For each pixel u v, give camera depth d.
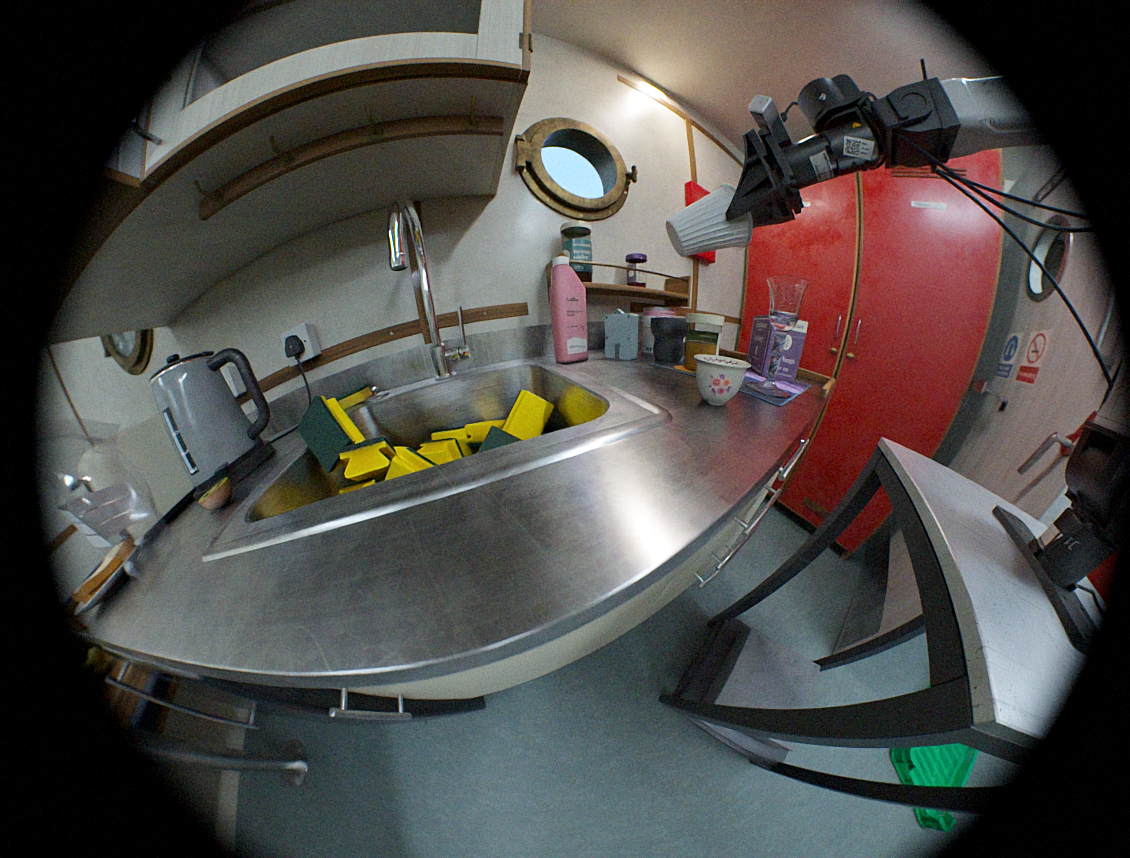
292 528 0.066
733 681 0.287
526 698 0.415
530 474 0.129
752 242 0.680
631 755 0.243
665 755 0.226
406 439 0.396
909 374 0.281
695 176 0.461
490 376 0.440
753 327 0.380
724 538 0.431
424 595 0.061
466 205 0.313
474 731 0.286
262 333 0.169
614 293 0.549
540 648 0.208
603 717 0.363
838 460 0.632
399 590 0.060
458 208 0.309
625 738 0.295
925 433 0.248
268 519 0.065
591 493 0.113
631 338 0.428
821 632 0.392
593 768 0.214
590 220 0.447
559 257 0.331
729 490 0.105
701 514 0.094
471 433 0.381
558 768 0.214
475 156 0.184
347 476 0.187
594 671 0.504
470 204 0.315
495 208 0.345
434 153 0.145
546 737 0.303
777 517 0.967
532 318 0.531
